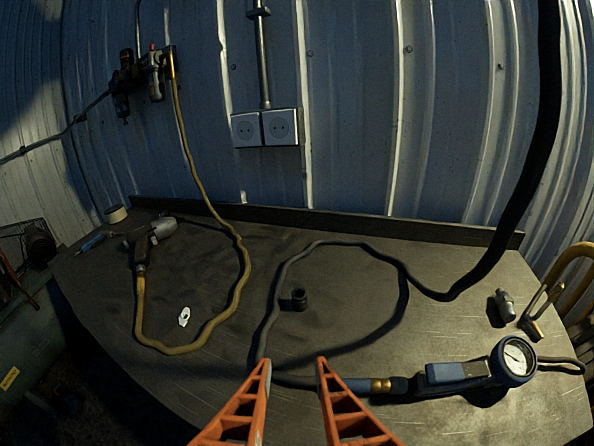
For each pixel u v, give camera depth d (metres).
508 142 0.338
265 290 0.389
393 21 0.298
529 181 0.079
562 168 0.285
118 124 0.689
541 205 0.360
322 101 0.456
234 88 0.497
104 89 0.622
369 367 0.241
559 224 0.348
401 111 0.407
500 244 0.114
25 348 0.341
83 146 0.905
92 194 1.145
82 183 1.086
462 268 0.383
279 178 0.594
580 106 0.181
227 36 0.422
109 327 0.282
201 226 0.629
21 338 0.342
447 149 0.410
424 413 0.167
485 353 0.210
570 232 0.334
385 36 0.334
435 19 0.273
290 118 0.430
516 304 0.264
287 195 0.619
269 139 0.470
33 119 0.589
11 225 0.539
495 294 0.301
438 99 0.366
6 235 0.496
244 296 0.376
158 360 0.246
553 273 0.335
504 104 0.305
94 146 0.853
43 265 0.601
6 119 0.370
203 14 0.395
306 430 0.173
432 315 0.298
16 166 0.540
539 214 0.373
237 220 0.648
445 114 0.377
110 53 0.521
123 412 0.590
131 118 0.656
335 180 0.545
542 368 0.139
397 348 0.259
